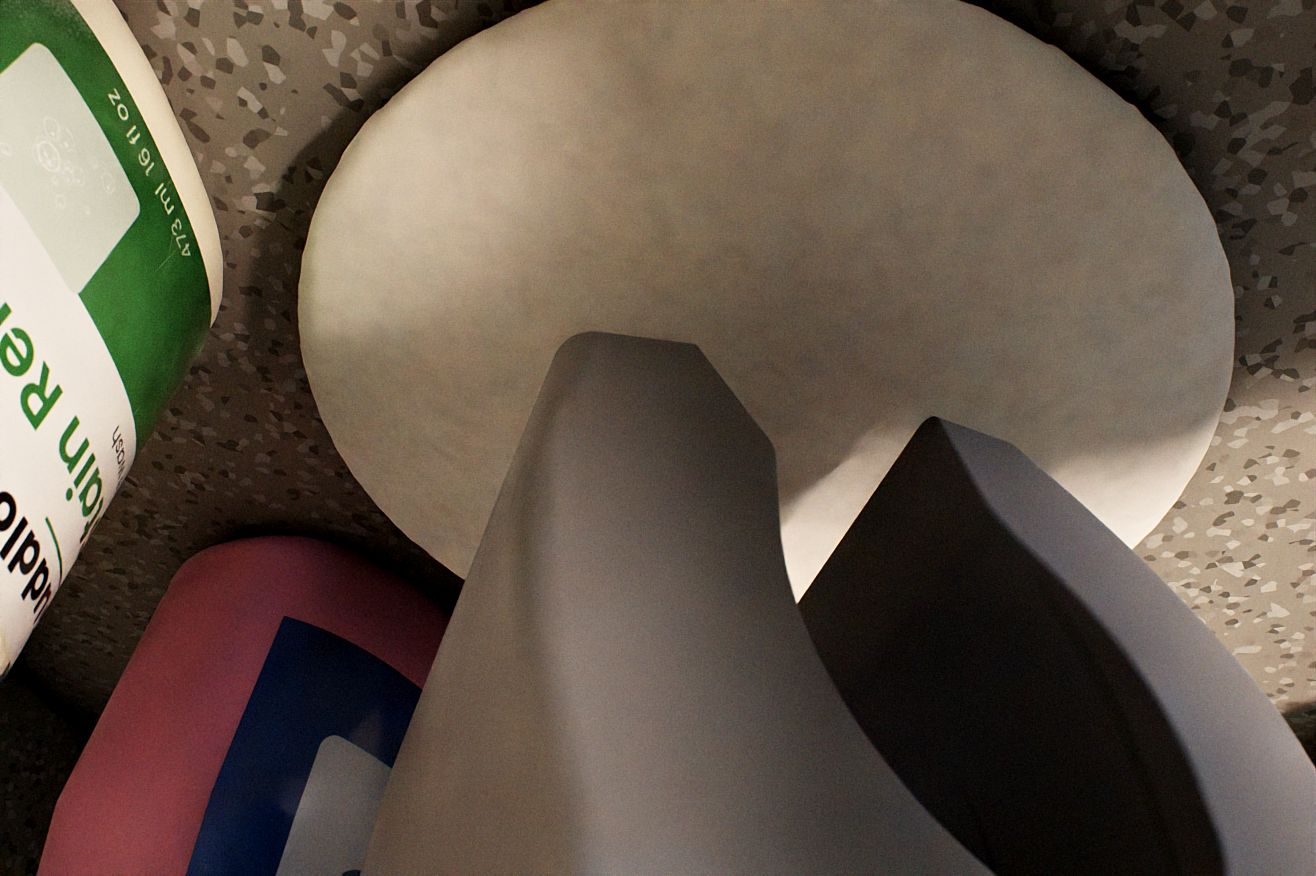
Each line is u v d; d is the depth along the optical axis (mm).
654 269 149
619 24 131
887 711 135
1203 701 102
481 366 166
